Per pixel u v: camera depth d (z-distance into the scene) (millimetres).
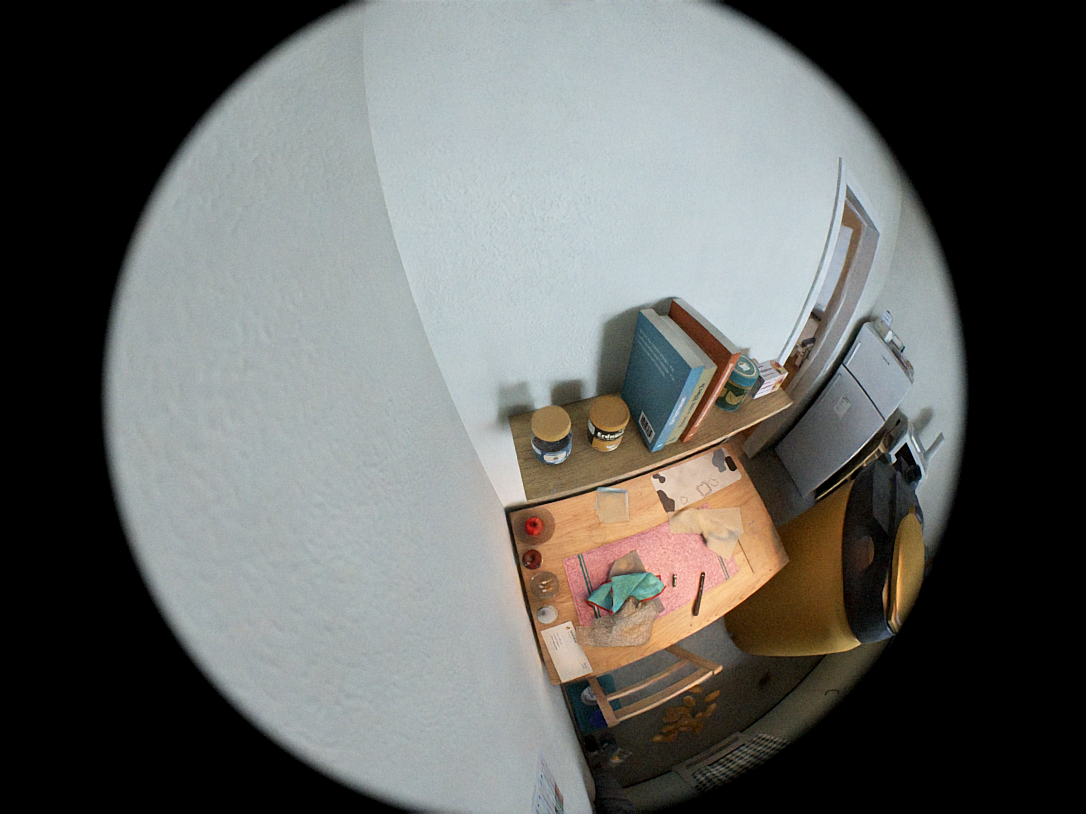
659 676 500
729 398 516
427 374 363
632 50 113
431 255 309
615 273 390
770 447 1777
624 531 890
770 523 775
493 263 340
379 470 171
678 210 318
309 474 95
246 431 60
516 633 440
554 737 268
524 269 357
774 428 1451
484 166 240
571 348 486
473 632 227
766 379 507
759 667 609
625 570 780
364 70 86
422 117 171
